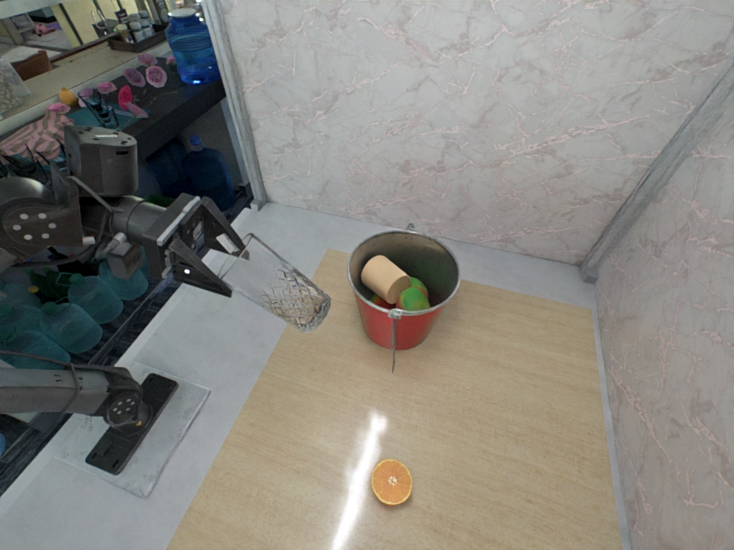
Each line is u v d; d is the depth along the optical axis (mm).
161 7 2480
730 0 545
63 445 679
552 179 812
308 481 638
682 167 678
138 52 2195
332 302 899
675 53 601
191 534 592
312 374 774
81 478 653
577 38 624
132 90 1964
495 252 997
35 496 638
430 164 887
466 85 732
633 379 658
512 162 815
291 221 1108
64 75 1983
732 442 447
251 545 579
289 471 649
